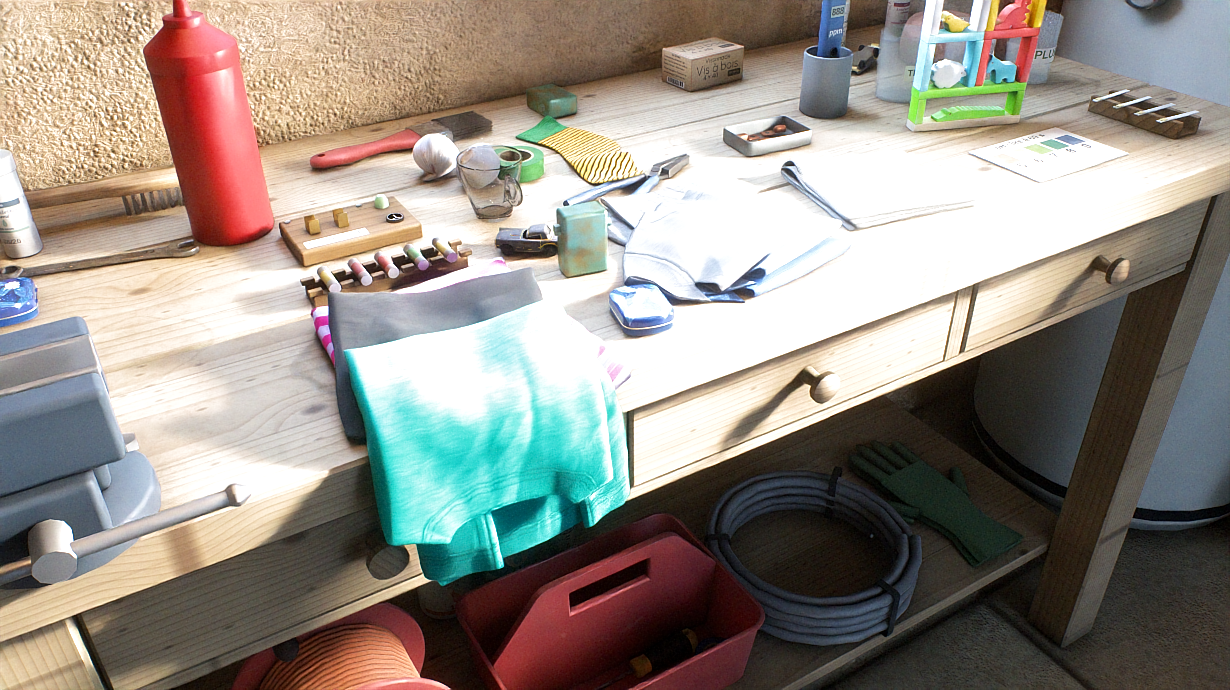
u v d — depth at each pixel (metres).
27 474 0.537
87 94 1.082
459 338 0.757
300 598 0.751
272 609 0.742
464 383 0.721
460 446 0.694
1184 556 1.806
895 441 1.765
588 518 0.778
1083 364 1.745
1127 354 1.363
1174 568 1.781
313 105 1.202
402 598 1.502
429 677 1.378
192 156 0.907
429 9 1.235
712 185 1.034
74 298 0.875
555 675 1.323
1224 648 1.630
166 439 0.703
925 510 1.621
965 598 1.733
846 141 1.172
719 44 1.360
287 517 0.671
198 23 0.872
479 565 0.738
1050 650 1.637
